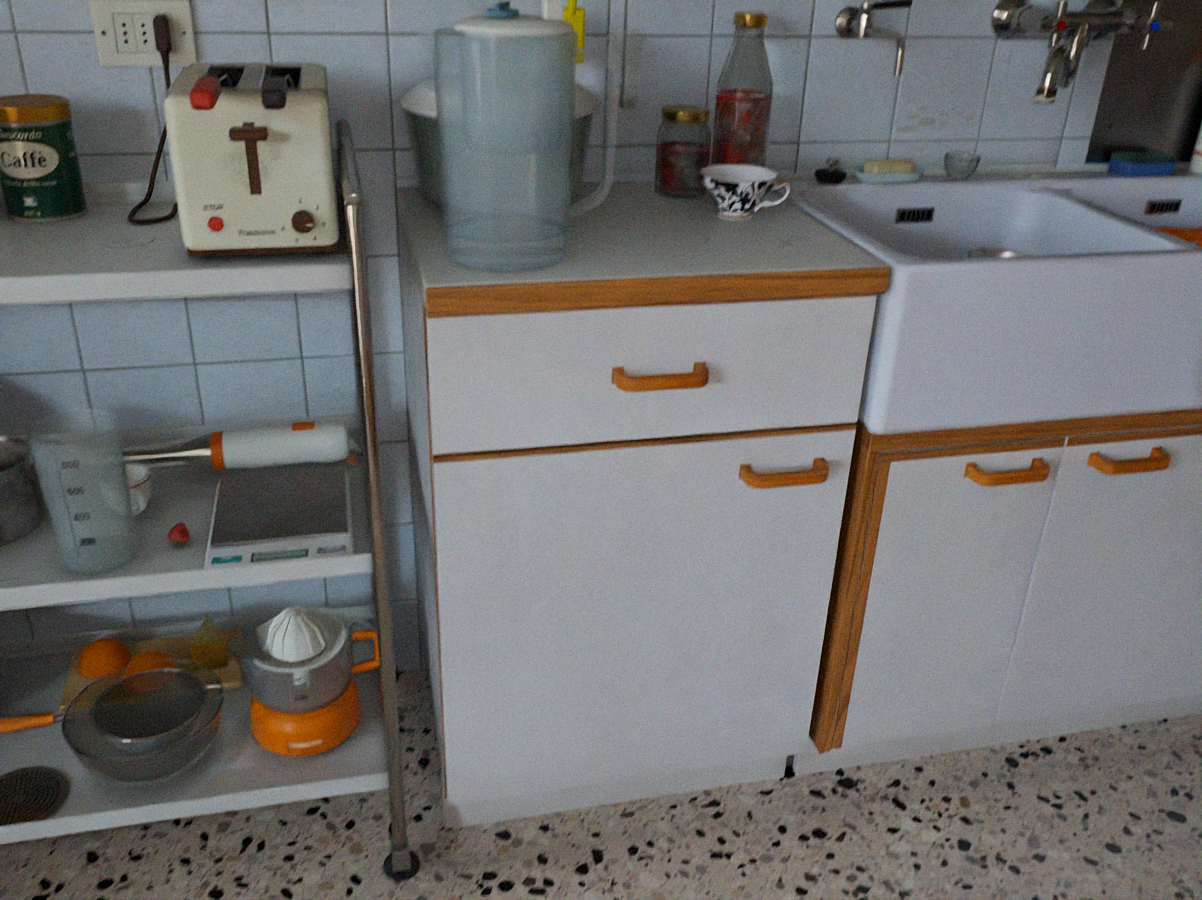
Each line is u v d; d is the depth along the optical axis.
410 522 1.757
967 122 1.664
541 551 1.321
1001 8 1.583
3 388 1.510
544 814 1.604
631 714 1.474
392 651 1.311
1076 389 1.374
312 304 1.558
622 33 1.440
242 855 1.519
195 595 1.726
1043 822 1.619
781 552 1.407
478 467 1.249
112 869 1.490
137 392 1.557
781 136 1.606
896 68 1.421
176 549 1.304
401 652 1.867
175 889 1.464
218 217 1.148
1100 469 1.437
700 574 1.393
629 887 1.489
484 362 1.192
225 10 1.363
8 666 1.624
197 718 1.430
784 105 1.585
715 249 1.277
